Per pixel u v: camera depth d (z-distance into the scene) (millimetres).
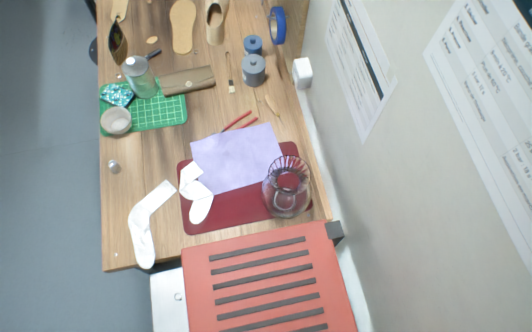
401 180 616
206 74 1340
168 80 1319
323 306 763
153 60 1397
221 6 1438
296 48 1102
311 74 1038
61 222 2037
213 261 796
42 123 2296
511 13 342
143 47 1423
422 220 571
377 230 765
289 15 1117
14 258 1953
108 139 1252
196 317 749
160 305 1091
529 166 351
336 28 788
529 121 342
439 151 492
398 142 602
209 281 779
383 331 843
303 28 1024
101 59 1394
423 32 480
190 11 1495
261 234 823
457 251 493
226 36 1455
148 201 1159
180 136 1262
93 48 2527
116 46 1402
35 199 2089
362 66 688
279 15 1092
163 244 1106
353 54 721
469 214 454
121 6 1506
